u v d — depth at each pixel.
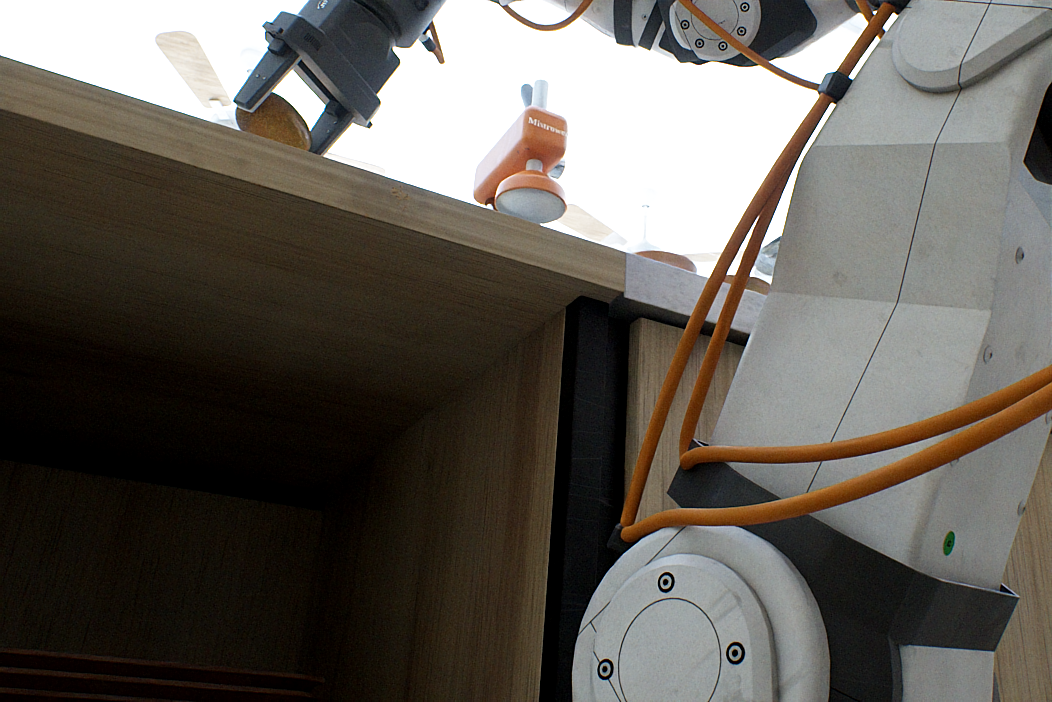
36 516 1.123
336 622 1.109
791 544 0.400
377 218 0.687
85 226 0.710
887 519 0.411
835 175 0.465
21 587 1.091
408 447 1.050
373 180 0.696
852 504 0.423
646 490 0.741
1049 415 0.482
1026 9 0.422
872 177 0.453
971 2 0.440
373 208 0.688
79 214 0.696
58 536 1.126
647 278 0.787
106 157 0.633
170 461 1.202
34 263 0.763
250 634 1.186
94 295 0.808
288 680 0.711
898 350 0.438
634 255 0.789
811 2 0.882
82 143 0.620
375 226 0.697
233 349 0.896
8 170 0.650
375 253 0.731
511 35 4.105
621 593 0.412
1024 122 0.417
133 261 0.755
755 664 0.367
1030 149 0.478
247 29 4.127
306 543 1.257
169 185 0.659
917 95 0.449
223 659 1.163
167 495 1.198
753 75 4.274
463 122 4.638
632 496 0.465
